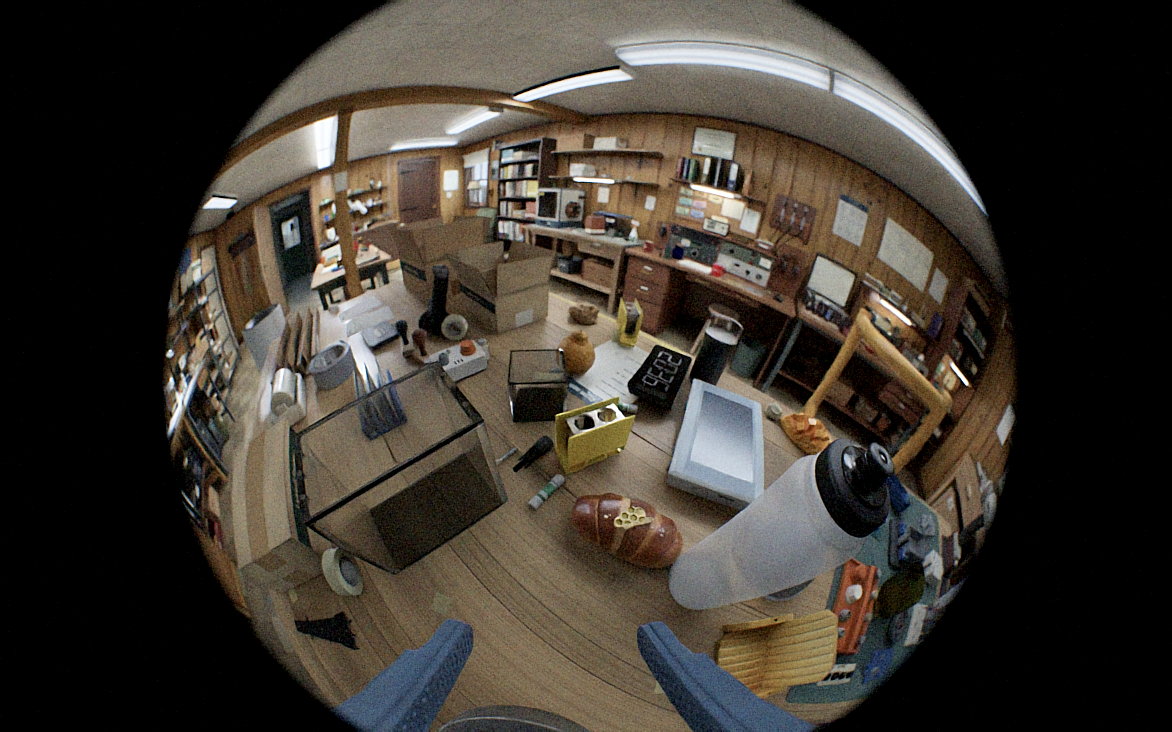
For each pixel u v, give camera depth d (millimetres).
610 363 515
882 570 151
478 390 418
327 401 335
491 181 3698
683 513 287
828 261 1566
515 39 558
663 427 398
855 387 1793
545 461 331
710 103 1244
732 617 177
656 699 107
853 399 1697
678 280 2280
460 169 3937
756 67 472
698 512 288
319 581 122
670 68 849
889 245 1049
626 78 1048
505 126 2597
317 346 419
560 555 238
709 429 351
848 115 420
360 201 2765
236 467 99
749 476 289
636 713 93
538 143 2636
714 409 385
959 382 697
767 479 327
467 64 749
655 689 117
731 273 2020
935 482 750
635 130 2039
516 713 77
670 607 195
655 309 2300
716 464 304
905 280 1047
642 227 2640
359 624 109
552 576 218
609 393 447
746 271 1920
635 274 2261
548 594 202
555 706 100
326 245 2389
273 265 1752
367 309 619
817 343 1964
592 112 2055
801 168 1315
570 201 2637
